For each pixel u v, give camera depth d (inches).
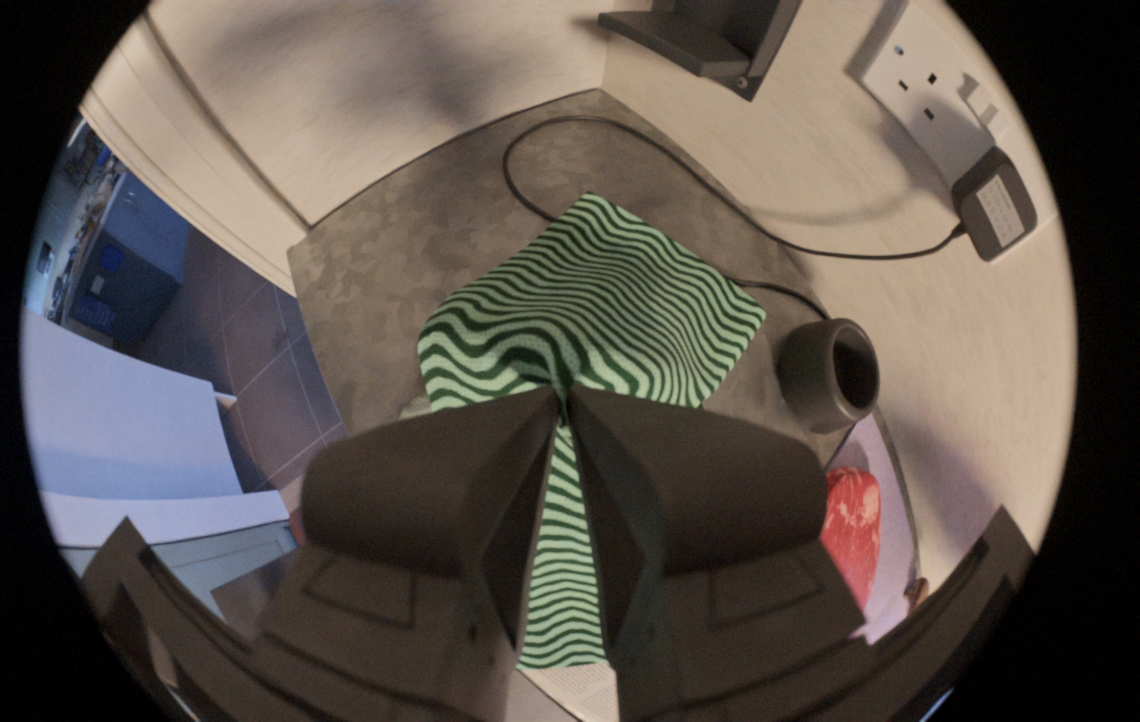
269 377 42.36
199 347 43.34
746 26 4.54
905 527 5.87
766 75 5.48
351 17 3.99
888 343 6.61
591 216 8.68
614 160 9.45
